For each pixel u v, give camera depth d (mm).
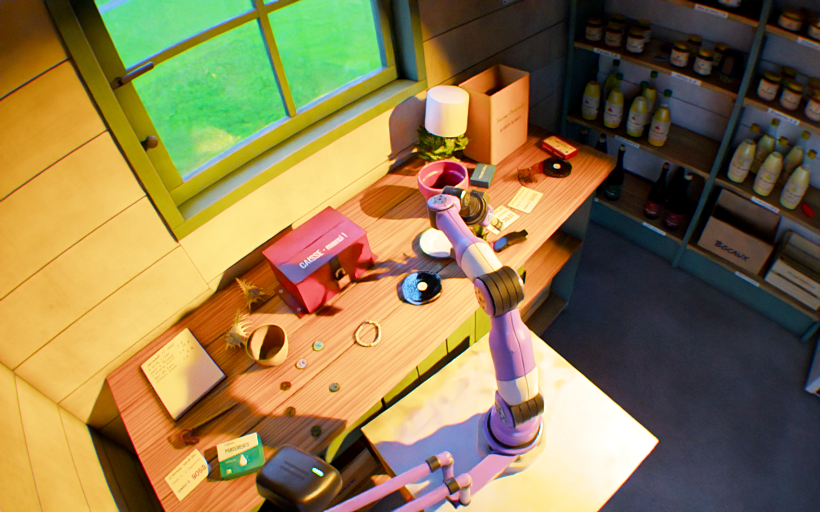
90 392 1009
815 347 1581
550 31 1721
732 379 1597
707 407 1544
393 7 1196
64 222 792
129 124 798
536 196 1265
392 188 1387
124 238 915
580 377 940
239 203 1105
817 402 1409
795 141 1474
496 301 598
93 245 865
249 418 904
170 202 950
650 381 1683
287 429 877
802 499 1172
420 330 1009
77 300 887
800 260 1691
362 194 1388
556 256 1612
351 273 1118
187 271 1083
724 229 1733
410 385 1072
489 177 1315
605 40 1700
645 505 1345
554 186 1290
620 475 770
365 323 1036
